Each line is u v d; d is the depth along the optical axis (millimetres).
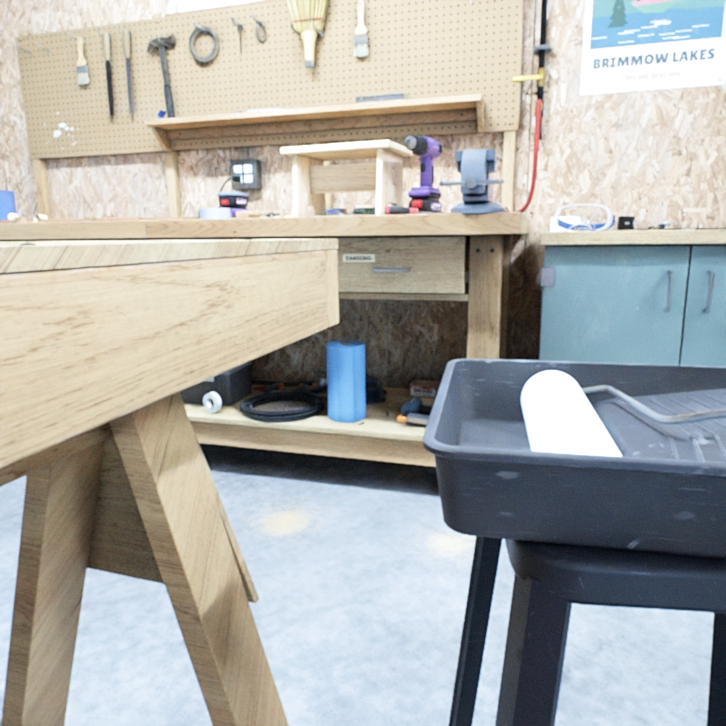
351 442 1948
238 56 2353
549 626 367
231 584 739
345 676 1153
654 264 1577
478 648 695
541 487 362
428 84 2169
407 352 2444
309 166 2024
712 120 1976
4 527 1767
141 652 1227
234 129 2400
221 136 2423
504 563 1543
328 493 1975
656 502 350
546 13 2021
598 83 2048
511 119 2112
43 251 288
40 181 2749
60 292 300
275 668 1177
